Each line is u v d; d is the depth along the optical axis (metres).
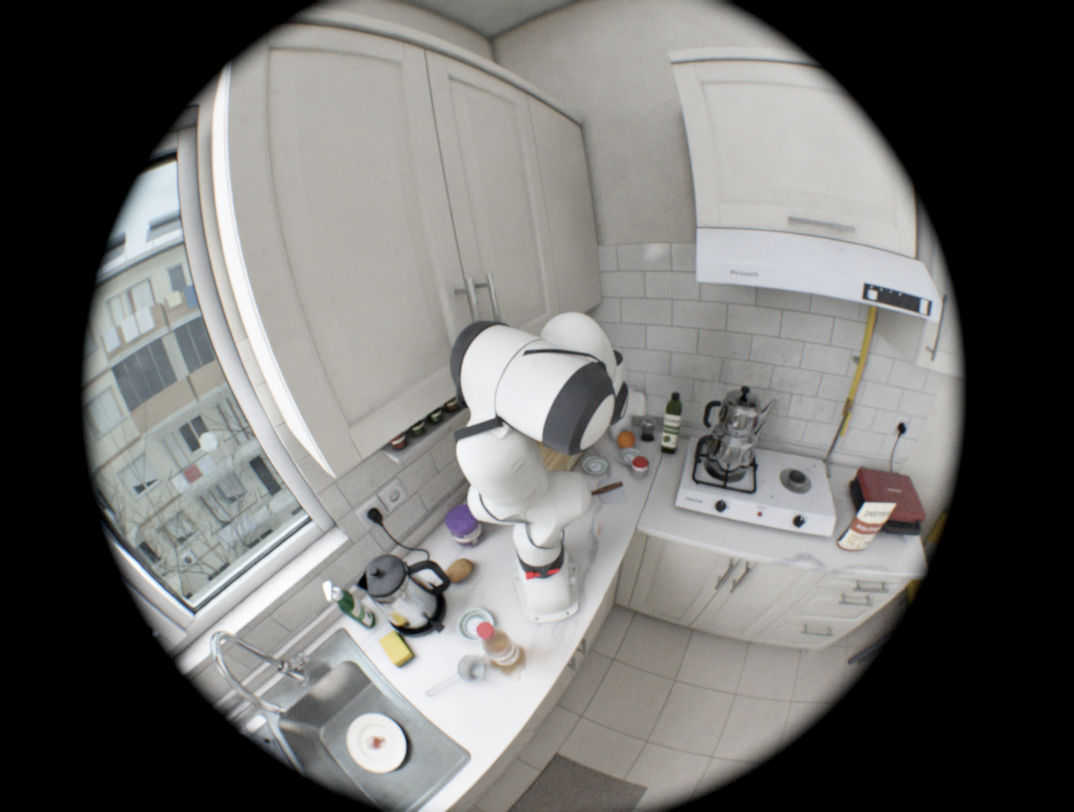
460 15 0.498
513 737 0.345
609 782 0.468
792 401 0.821
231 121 0.134
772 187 0.405
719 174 0.466
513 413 0.309
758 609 0.718
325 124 0.235
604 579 0.684
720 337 0.905
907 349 0.341
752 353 0.856
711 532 0.724
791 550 0.568
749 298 0.784
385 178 0.339
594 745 0.656
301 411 0.310
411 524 0.867
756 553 0.610
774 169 0.380
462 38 0.593
